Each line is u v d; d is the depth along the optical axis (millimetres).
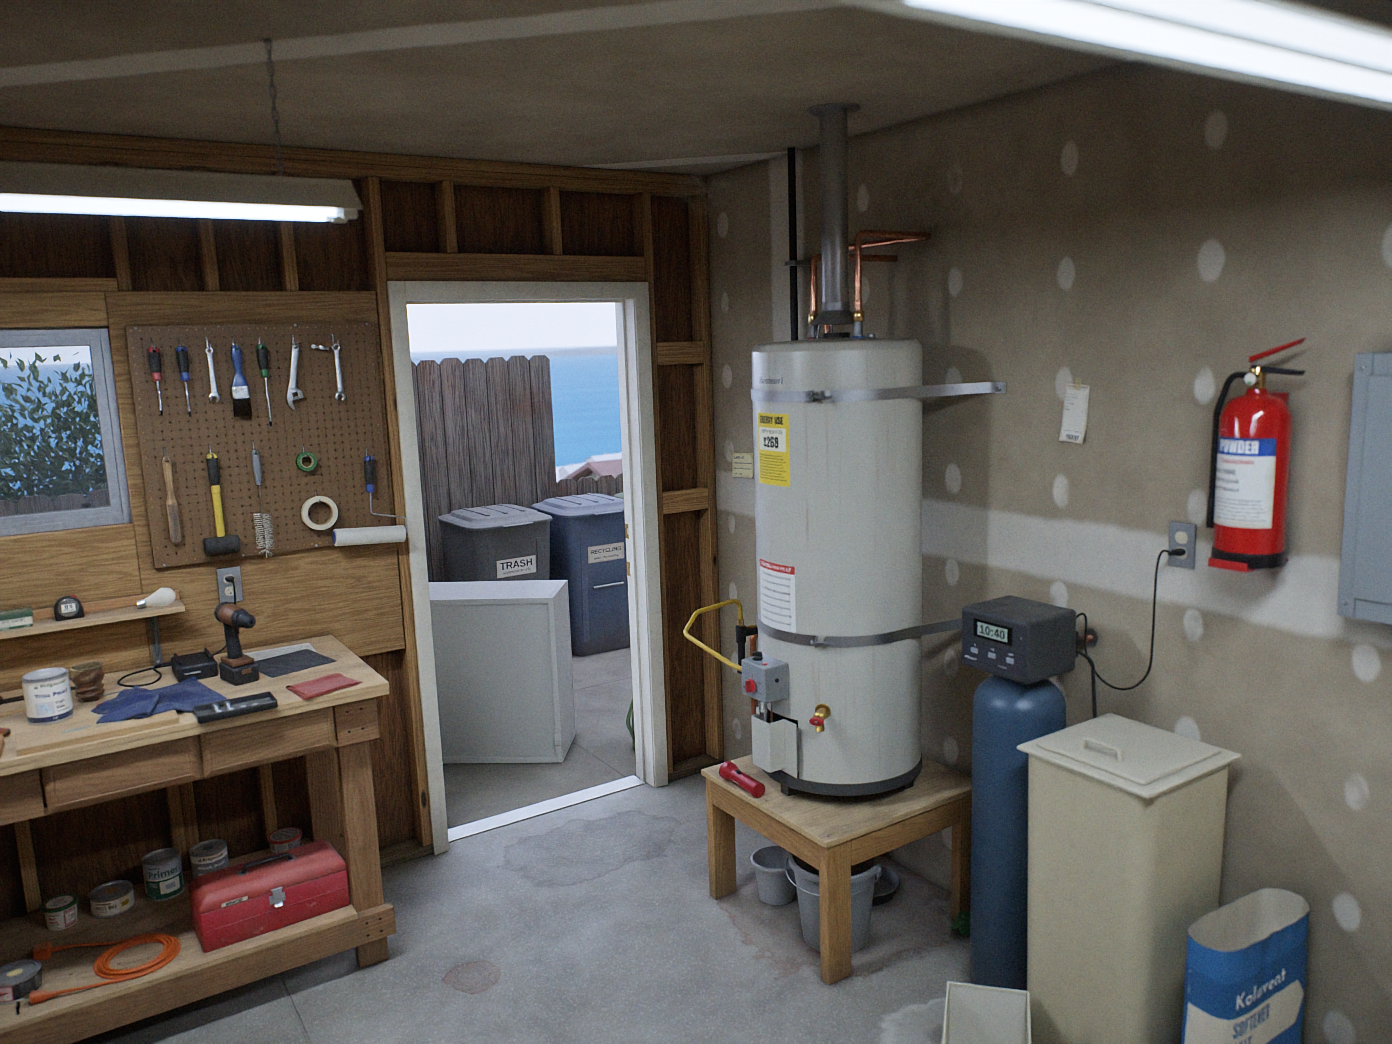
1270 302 2379
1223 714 2594
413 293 3565
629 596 4366
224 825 3531
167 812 3426
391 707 3804
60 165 1977
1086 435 2830
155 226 3203
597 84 2643
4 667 3048
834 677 3042
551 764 4657
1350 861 2378
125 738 2659
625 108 2924
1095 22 1039
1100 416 2787
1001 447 3080
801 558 3017
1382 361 2114
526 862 3780
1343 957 2418
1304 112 2270
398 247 3617
